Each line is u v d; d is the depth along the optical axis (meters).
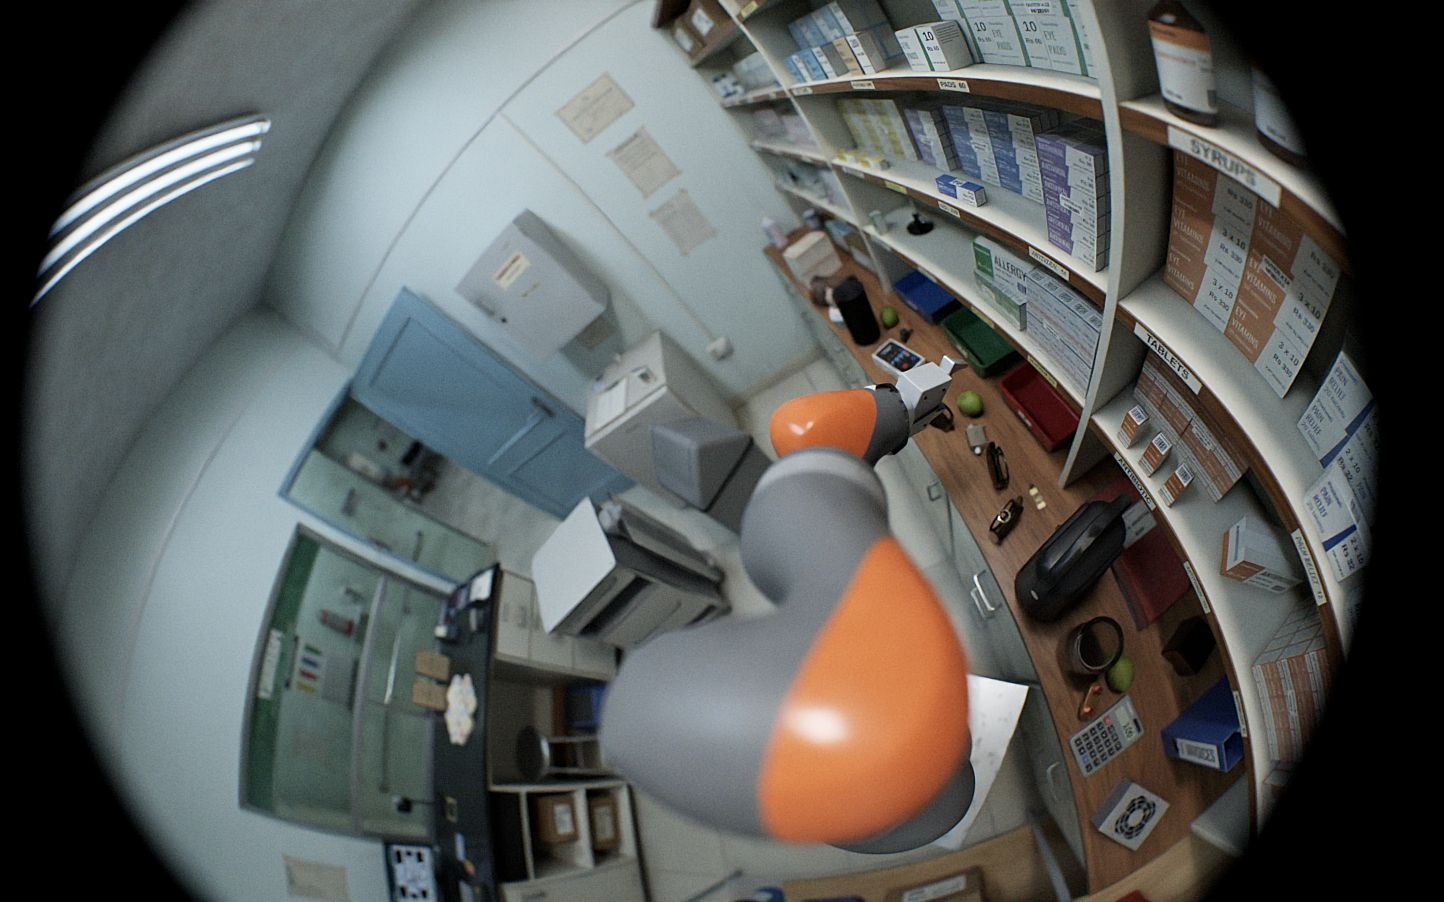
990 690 0.554
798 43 0.579
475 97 1.061
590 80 1.140
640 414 1.833
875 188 0.900
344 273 1.446
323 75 0.513
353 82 0.716
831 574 0.197
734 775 0.120
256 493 1.073
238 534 0.910
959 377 0.882
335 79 0.597
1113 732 0.280
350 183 1.121
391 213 1.327
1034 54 0.160
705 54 0.885
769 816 0.108
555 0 0.802
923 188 0.553
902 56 0.417
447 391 2.044
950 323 0.924
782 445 0.473
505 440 2.417
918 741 0.102
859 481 0.300
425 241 1.498
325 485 2.392
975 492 0.728
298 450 1.385
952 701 0.114
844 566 0.197
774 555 0.265
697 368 2.412
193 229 0.393
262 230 0.892
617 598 1.598
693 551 1.792
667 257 1.859
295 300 1.416
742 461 1.594
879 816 0.096
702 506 1.534
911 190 0.578
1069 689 0.400
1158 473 0.292
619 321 2.090
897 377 0.999
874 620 0.153
